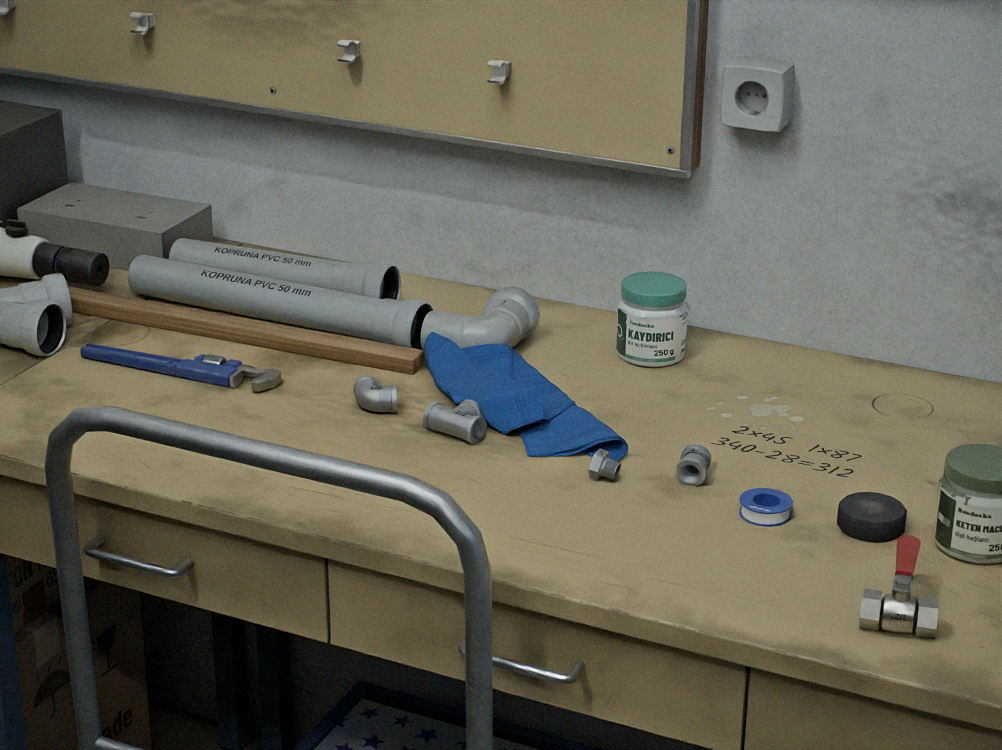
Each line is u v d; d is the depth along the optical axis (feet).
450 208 7.746
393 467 6.304
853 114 6.856
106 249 7.916
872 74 6.770
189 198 8.307
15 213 8.085
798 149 6.998
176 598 6.344
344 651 8.915
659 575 5.677
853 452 6.442
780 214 7.126
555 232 7.575
